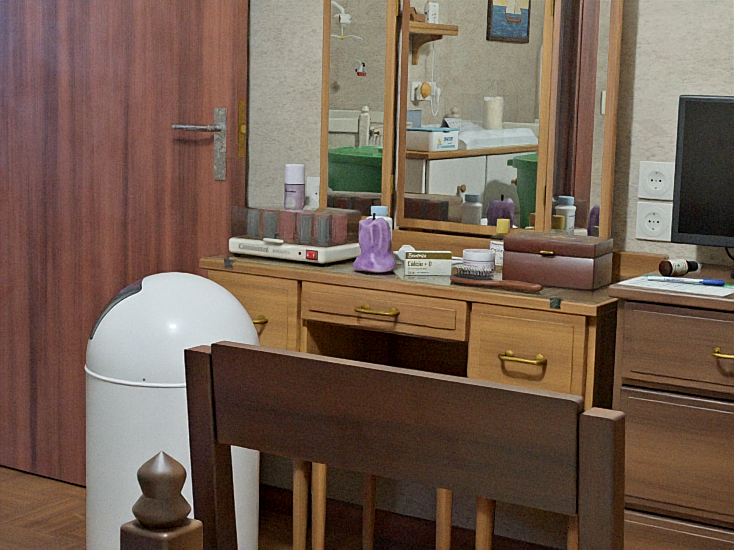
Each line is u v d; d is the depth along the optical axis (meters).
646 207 2.989
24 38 3.716
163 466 1.273
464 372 3.260
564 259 2.791
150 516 1.267
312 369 1.237
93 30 3.577
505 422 1.142
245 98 3.376
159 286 2.681
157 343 2.603
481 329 2.755
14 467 3.925
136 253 3.581
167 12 3.436
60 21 3.637
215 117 3.385
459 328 2.786
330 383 1.230
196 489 1.343
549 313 2.676
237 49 3.330
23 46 3.721
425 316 2.820
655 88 2.956
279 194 3.511
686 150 2.768
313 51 3.408
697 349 2.510
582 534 1.124
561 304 2.656
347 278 2.911
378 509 3.452
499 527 3.279
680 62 2.921
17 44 3.733
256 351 1.267
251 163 3.546
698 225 2.775
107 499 2.674
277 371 1.259
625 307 2.578
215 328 2.645
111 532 2.677
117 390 2.627
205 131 3.345
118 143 3.573
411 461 1.202
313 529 3.032
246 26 3.350
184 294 2.665
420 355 3.319
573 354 2.659
